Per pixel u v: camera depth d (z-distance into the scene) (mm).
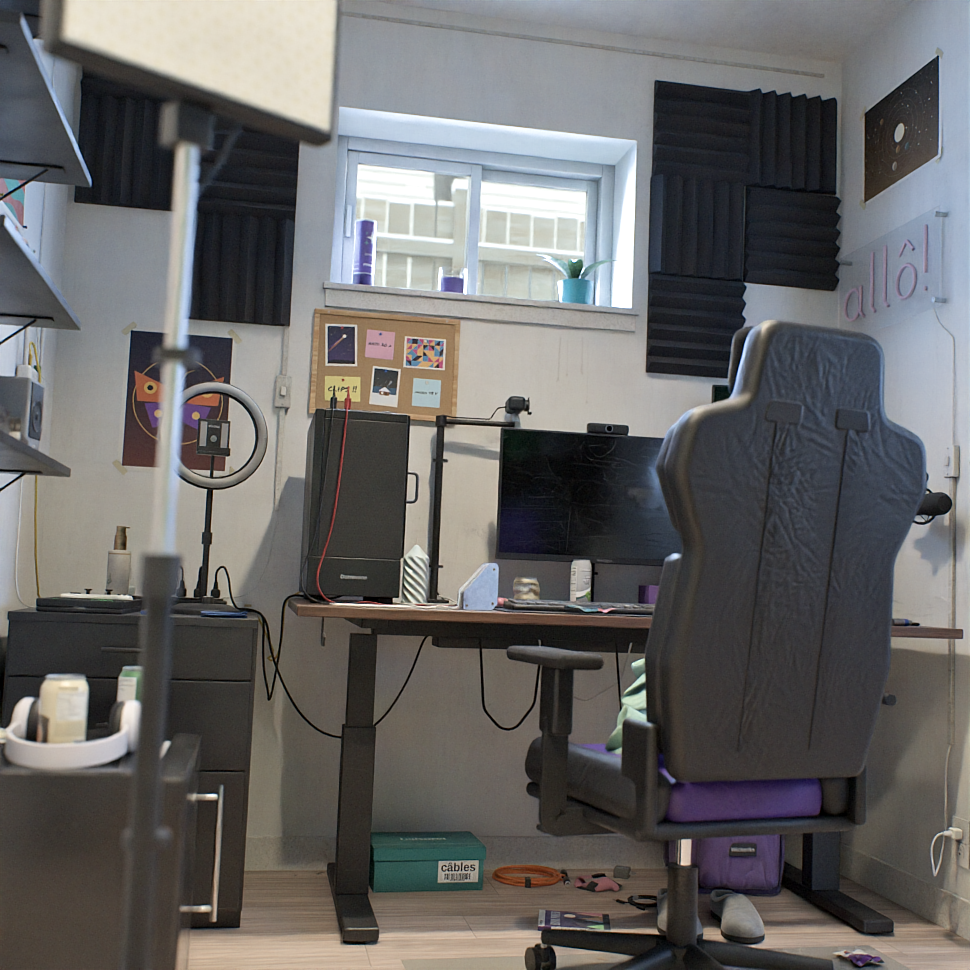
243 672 2650
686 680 1959
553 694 2155
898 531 2100
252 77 1141
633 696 2407
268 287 3286
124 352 3230
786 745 2050
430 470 3367
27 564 2965
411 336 3374
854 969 2550
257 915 2768
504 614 2629
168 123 1117
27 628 2569
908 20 3332
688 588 1954
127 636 2608
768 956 2278
